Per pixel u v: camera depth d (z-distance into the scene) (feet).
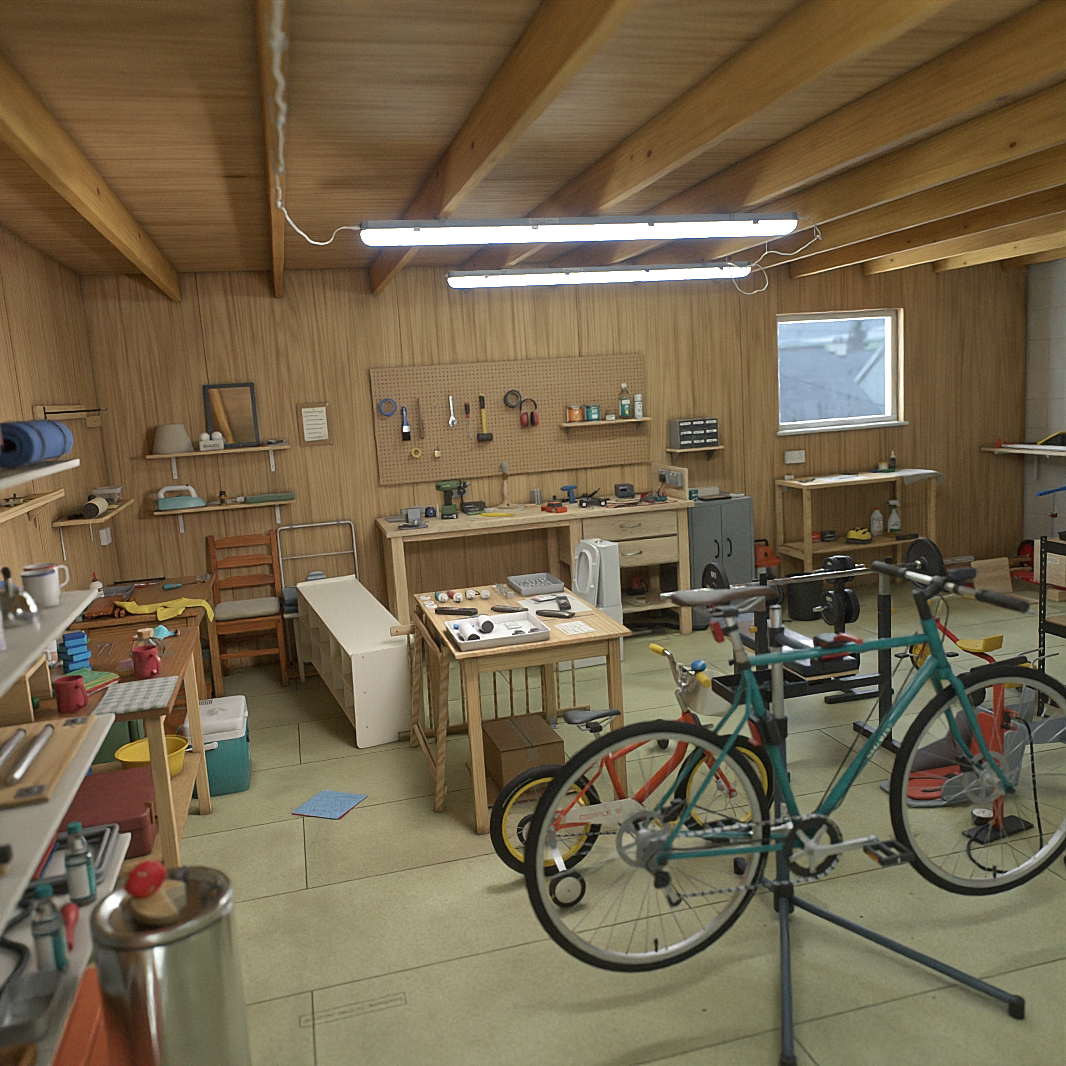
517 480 21.374
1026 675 8.897
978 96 8.137
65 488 15.503
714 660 18.706
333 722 16.551
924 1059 7.728
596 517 19.756
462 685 15.486
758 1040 8.048
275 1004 8.942
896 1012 8.294
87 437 17.651
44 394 14.798
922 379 23.735
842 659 8.344
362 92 8.477
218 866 11.671
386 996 8.942
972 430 24.313
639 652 19.579
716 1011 8.440
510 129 7.921
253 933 10.152
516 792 10.627
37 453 7.565
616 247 16.775
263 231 14.996
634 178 10.542
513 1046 8.160
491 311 20.712
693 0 6.902
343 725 16.366
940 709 8.720
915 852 8.850
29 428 7.580
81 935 7.683
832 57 6.787
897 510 23.890
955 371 23.949
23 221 13.185
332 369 20.005
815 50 6.979
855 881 10.406
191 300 19.120
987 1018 8.160
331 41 7.236
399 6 6.667
